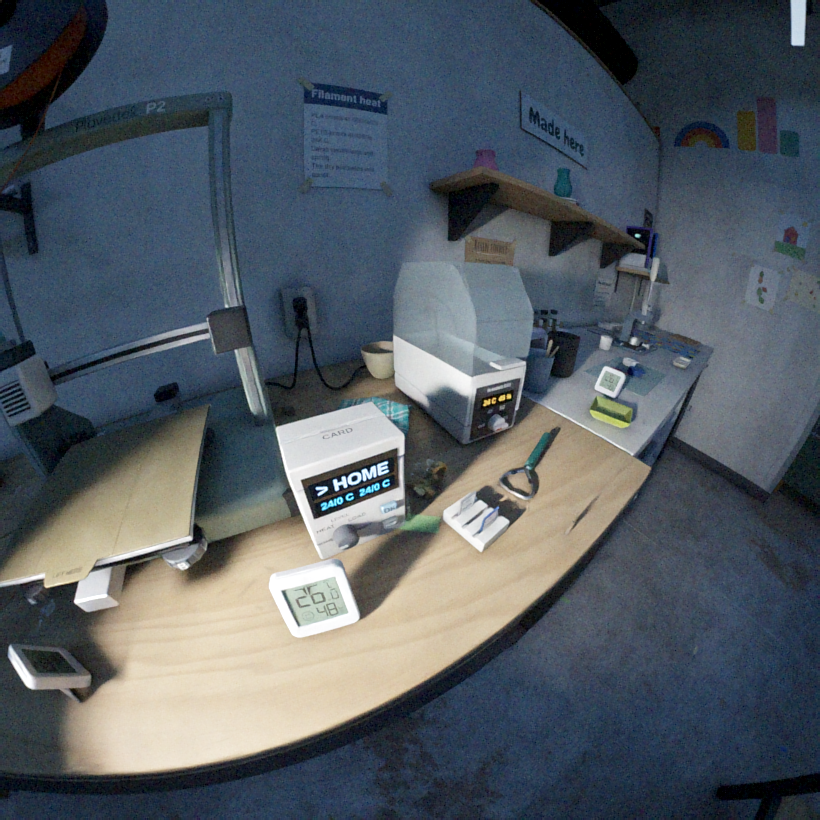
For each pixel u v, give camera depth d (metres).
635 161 1.024
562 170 0.682
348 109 0.442
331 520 0.232
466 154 0.635
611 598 0.891
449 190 0.646
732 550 0.902
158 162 0.313
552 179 0.820
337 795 0.358
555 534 0.273
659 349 1.045
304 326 0.570
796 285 0.693
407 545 0.271
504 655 0.767
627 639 0.721
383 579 0.237
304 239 0.563
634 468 0.357
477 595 0.221
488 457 0.397
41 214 0.203
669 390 0.623
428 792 0.380
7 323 0.231
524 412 0.512
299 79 0.353
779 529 0.878
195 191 0.388
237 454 0.311
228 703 0.122
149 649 0.138
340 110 0.436
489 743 0.505
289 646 0.174
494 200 0.718
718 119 0.635
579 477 0.351
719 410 1.383
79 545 0.121
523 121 0.640
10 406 0.118
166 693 0.112
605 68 0.616
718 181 0.879
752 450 1.176
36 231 0.211
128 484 0.187
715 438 1.437
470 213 0.637
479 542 0.258
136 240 0.366
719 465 1.421
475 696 0.649
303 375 0.676
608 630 0.774
